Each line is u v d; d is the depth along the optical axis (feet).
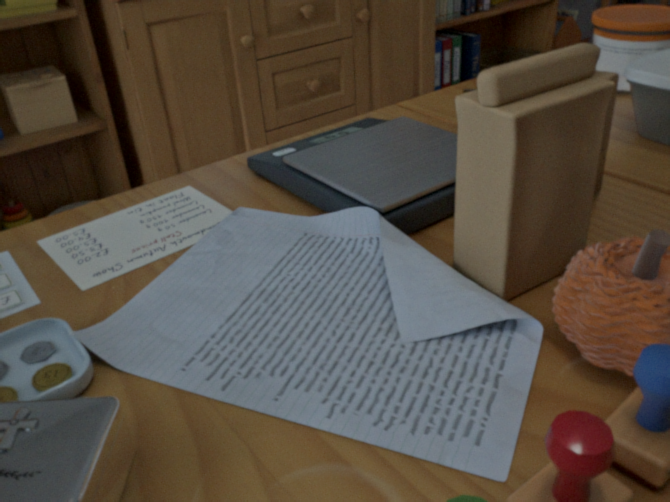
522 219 1.308
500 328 1.333
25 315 1.491
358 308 1.425
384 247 1.467
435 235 1.685
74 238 1.795
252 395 1.210
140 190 2.050
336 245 1.667
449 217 1.764
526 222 1.318
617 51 2.470
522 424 1.110
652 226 1.653
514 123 1.172
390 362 1.265
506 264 1.336
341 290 1.490
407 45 7.287
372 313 1.406
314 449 1.092
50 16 5.243
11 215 6.186
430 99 2.639
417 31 7.323
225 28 5.894
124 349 1.351
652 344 0.981
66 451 0.949
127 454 1.065
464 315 1.325
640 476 0.981
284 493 1.019
